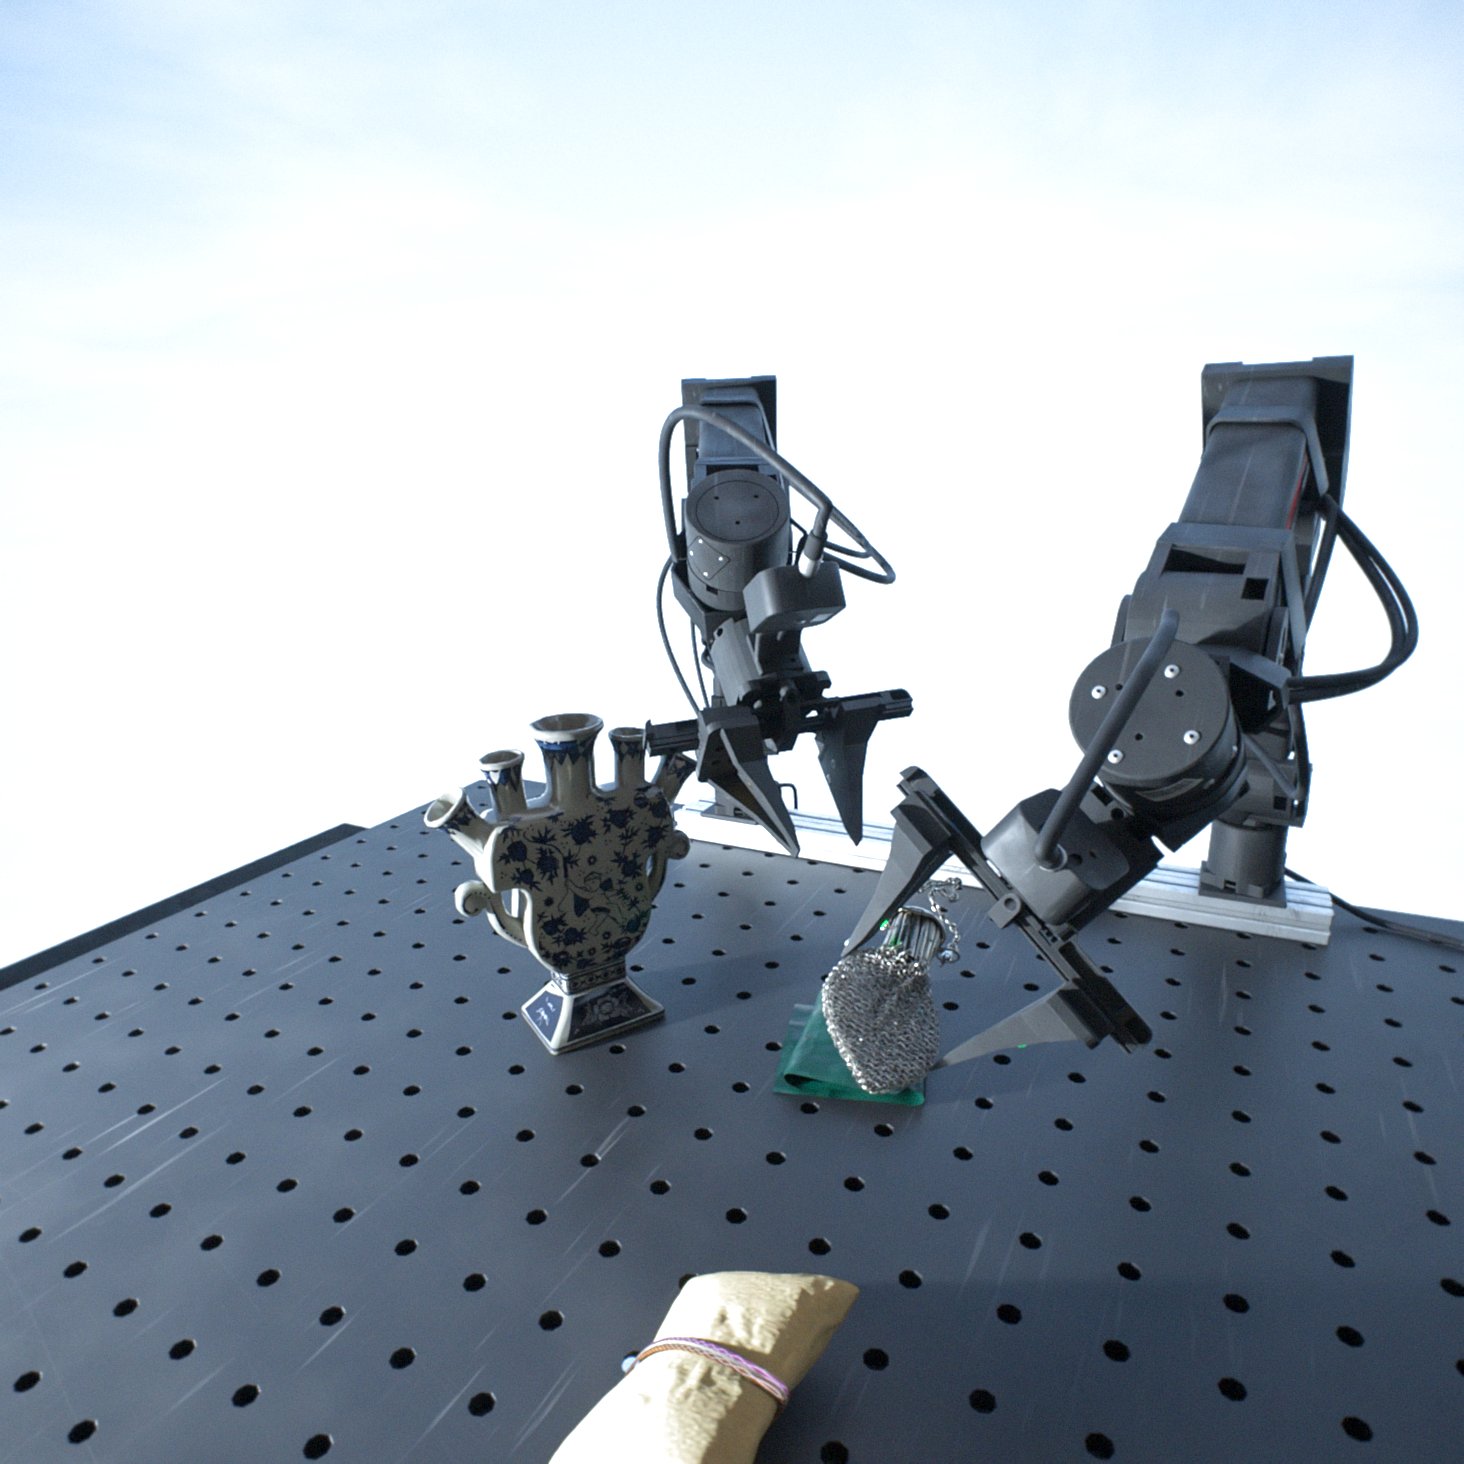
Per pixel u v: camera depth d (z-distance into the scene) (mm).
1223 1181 519
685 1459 331
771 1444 387
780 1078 629
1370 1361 403
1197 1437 377
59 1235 508
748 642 562
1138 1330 430
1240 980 720
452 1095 628
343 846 1070
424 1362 431
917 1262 478
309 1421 401
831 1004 465
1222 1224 489
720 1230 506
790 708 547
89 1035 707
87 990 773
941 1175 538
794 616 506
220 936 863
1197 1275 458
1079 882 353
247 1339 443
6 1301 463
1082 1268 468
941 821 458
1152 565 455
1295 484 490
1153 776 361
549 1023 685
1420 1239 467
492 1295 468
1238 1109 577
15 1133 594
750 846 1016
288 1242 504
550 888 653
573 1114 605
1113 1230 491
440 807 630
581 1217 519
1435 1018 654
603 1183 544
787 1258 485
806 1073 610
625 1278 477
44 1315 455
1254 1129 558
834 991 481
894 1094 607
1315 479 518
